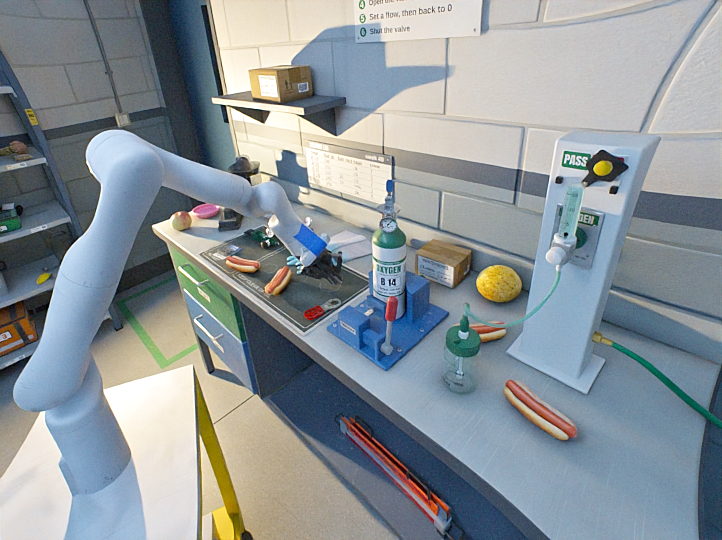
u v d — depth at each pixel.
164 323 2.502
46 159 1.983
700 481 0.676
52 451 0.889
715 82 0.726
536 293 0.796
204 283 1.449
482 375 0.839
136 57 2.515
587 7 0.789
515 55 0.911
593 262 0.691
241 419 1.816
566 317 0.765
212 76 2.322
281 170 1.848
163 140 2.778
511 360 0.867
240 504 1.482
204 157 2.836
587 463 0.671
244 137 1.997
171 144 2.812
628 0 0.754
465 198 1.153
